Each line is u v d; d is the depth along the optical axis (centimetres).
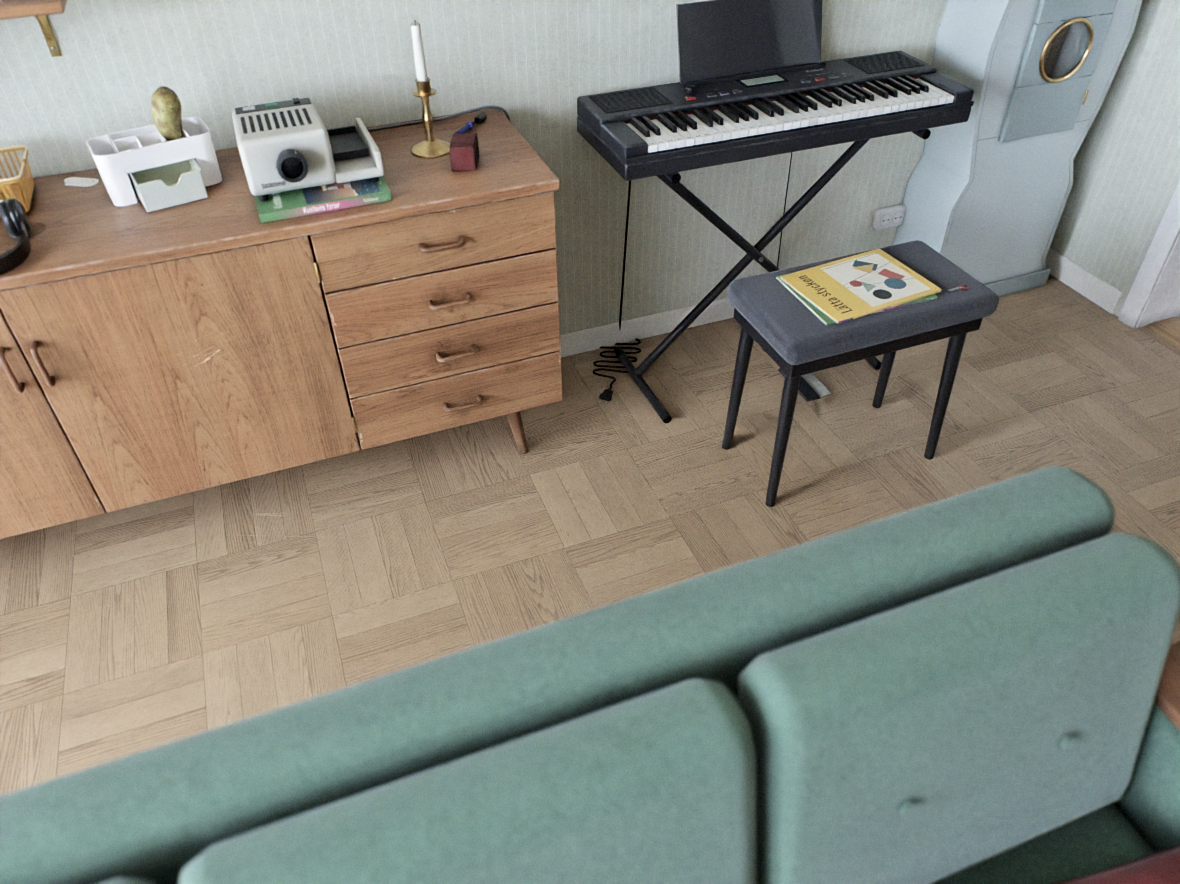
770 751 86.9
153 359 173.3
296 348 183.1
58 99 179.9
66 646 189.3
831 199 267.7
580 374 260.2
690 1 214.5
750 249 237.6
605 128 199.9
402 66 199.9
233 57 186.6
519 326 199.8
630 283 260.0
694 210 252.3
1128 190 264.8
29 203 172.0
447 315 191.2
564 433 240.0
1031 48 231.1
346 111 201.5
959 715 91.5
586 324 263.4
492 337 199.0
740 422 242.4
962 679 89.3
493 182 179.5
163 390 178.1
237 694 179.6
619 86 221.4
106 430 179.0
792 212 238.7
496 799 77.6
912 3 236.6
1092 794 108.7
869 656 88.1
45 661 186.4
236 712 176.5
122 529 215.3
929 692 88.3
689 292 270.0
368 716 84.1
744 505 218.2
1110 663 97.4
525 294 195.1
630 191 237.3
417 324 189.9
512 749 81.8
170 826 77.5
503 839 76.6
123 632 191.8
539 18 204.2
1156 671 101.5
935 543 99.6
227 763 80.6
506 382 208.2
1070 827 113.7
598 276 254.4
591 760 80.1
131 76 182.1
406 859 74.6
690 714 83.5
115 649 188.5
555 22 206.1
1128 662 98.6
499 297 193.1
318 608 196.0
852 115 208.0
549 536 211.3
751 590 95.0
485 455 233.7
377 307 184.0
